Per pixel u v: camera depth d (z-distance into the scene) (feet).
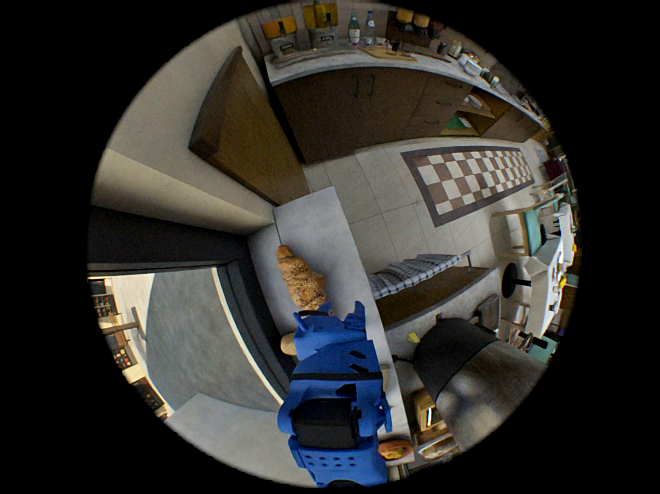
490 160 3.746
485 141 3.796
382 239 3.921
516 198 3.540
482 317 0.966
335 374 0.239
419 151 3.988
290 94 1.613
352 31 0.935
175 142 0.209
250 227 0.814
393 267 2.324
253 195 0.702
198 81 0.213
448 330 0.906
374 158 4.069
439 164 3.917
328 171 4.133
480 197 3.740
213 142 0.313
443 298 1.223
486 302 1.009
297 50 1.179
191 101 0.225
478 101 2.038
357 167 4.084
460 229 3.761
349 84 1.654
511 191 3.584
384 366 0.773
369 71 1.383
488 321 1.014
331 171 4.127
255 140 0.799
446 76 1.210
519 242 3.441
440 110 2.356
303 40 1.228
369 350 0.304
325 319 0.431
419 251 3.830
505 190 3.626
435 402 0.519
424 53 1.084
